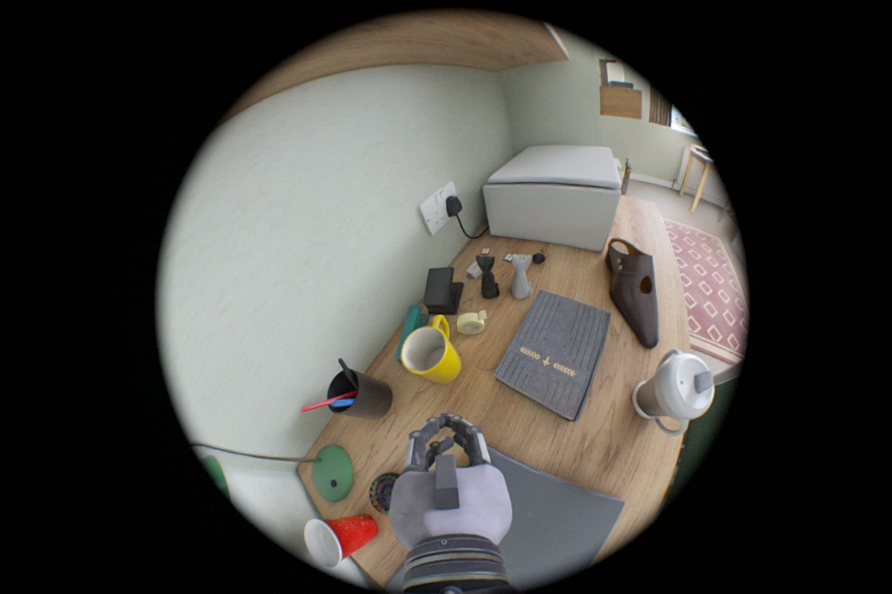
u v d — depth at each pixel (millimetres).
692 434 171
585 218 345
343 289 300
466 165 454
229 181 113
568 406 205
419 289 466
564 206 355
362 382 267
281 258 204
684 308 229
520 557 108
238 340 174
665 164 1315
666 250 315
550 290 369
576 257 400
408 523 73
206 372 132
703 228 951
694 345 605
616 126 1427
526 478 177
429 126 314
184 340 104
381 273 357
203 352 129
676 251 974
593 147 420
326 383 316
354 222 277
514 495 168
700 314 663
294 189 186
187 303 105
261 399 210
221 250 134
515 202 420
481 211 594
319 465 257
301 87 118
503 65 315
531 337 283
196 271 111
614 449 172
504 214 468
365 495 222
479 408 276
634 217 418
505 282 422
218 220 120
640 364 222
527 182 378
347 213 262
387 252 352
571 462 186
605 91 303
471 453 137
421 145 320
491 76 379
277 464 233
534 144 574
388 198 312
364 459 266
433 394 313
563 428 218
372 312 367
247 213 148
